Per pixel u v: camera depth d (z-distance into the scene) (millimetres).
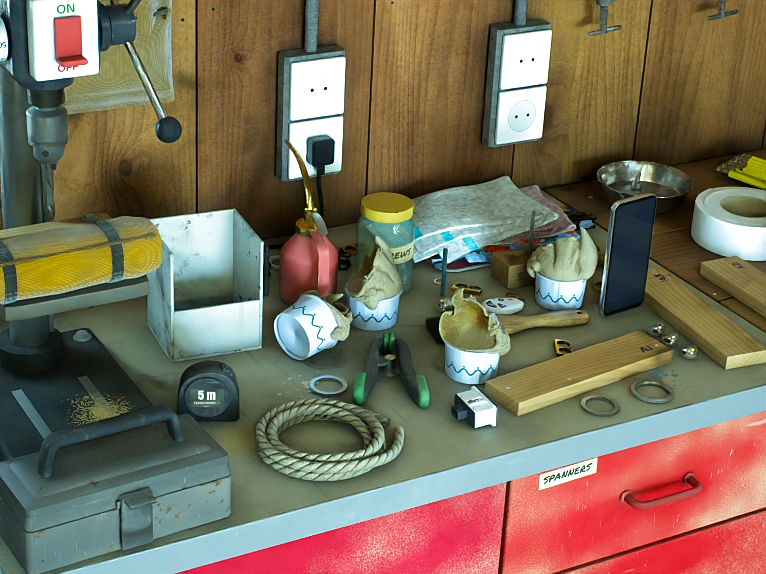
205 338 2078
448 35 2437
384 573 1930
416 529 1926
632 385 2063
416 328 2188
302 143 2341
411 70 2431
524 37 2457
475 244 2363
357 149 2441
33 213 1908
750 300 2285
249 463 1872
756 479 2199
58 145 1774
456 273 2345
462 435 1948
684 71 2694
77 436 1677
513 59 2463
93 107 2149
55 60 1673
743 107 2792
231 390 1932
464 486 1901
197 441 1750
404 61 2418
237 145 2337
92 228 1794
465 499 1946
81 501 1661
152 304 2121
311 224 2197
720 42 2706
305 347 2078
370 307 2144
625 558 2133
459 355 2042
